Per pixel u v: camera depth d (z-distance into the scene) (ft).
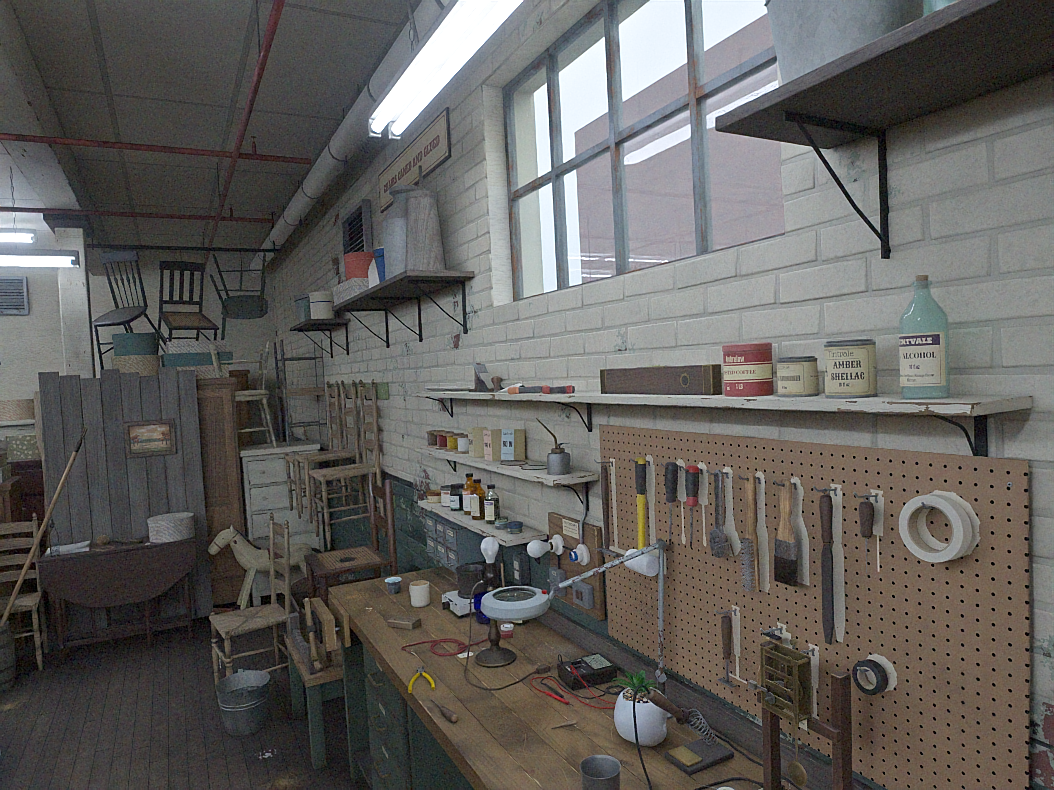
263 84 11.620
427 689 6.677
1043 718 3.486
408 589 9.853
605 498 6.647
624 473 6.551
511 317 8.643
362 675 10.181
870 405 3.662
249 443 25.066
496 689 6.584
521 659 7.269
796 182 4.667
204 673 14.239
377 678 8.015
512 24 8.121
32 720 12.431
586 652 7.362
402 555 13.624
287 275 23.844
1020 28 2.806
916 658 4.017
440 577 10.361
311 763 10.687
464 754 5.494
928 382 3.542
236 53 10.455
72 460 14.994
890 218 4.075
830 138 4.182
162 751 11.208
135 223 20.851
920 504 3.794
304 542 18.902
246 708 11.577
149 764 10.826
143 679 14.056
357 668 10.144
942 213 3.799
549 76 8.066
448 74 6.669
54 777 10.532
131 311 18.715
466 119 9.473
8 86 9.051
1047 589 3.446
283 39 10.114
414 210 9.472
